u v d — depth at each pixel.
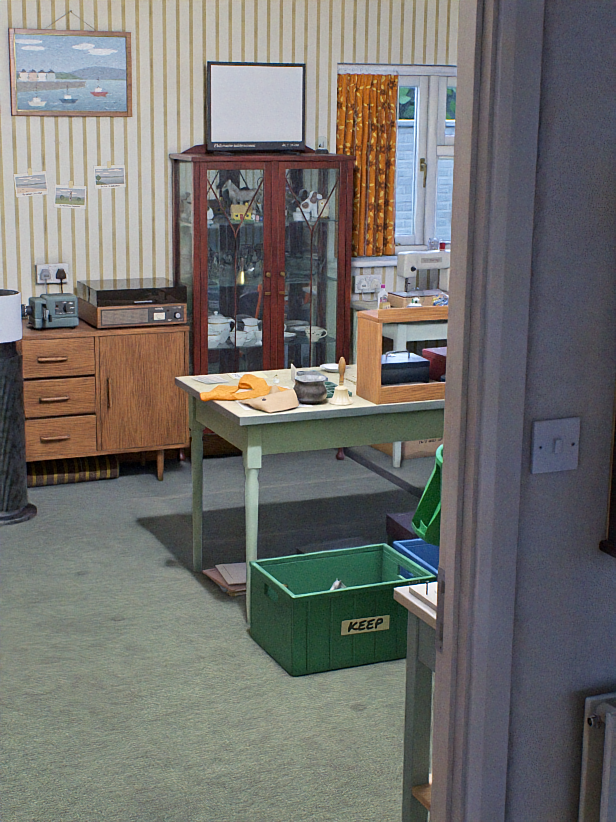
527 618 2.255
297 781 3.694
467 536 2.188
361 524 5.891
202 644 4.595
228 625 4.761
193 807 3.554
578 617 2.296
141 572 5.272
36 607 4.905
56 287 6.508
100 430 6.271
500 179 2.048
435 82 7.203
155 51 6.456
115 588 5.100
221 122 6.443
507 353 2.113
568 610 2.285
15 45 6.196
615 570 2.305
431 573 4.504
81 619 4.799
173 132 6.571
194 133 6.612
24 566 5.323
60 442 6.207
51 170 6.384
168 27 6.456
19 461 5.847
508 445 2.149
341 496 6.295
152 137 6.536
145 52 6.439
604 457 2.247
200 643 4.603
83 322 6.393
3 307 5.661
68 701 4.158
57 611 4.870
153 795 3.612
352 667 4.427
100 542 5.615
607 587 2.306
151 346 6.281
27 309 6.160
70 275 6.522
